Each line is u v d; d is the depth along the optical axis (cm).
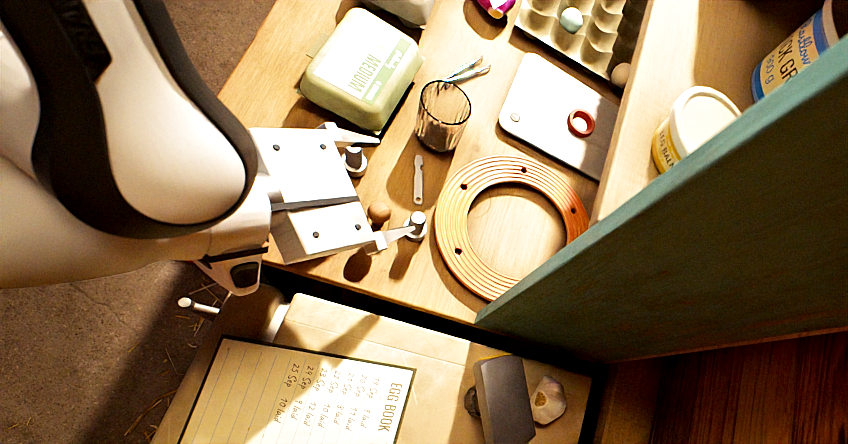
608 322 52.8
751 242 28.2
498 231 73.9
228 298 55.7
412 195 68.2
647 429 76.9
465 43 76.8
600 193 35.6
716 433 63.9
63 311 104.3
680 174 24.3
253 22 133.5
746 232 27.2
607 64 87.8
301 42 64.2
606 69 87.6
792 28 51.5
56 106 23.0
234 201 30.7
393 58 63.4
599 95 87.0
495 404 54.2
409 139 69.4
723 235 28.1
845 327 39.0
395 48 63.8
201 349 53.7
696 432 67.7
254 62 60.9
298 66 63.5
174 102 26.2
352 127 65.6
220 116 28.5
